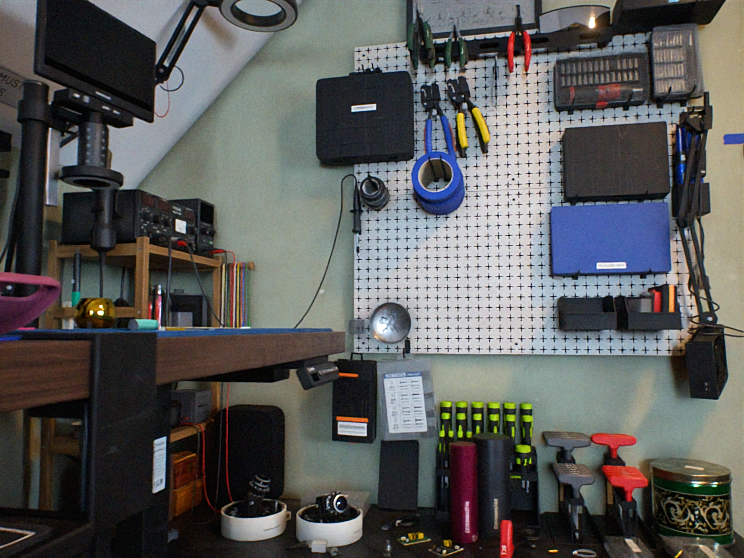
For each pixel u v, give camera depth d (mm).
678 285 1348
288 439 1513
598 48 1403
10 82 1130
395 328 1439
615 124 1338
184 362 495
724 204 1341
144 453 427
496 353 1400
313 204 1545
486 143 1416
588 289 1367
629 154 1322
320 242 1534
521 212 1412
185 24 1349
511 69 1381
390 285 1465
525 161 1419
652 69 1328
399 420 1372
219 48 1491
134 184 1643
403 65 1521
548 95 1419
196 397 1435
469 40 1426
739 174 1339
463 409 1382
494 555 1111
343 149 1446
